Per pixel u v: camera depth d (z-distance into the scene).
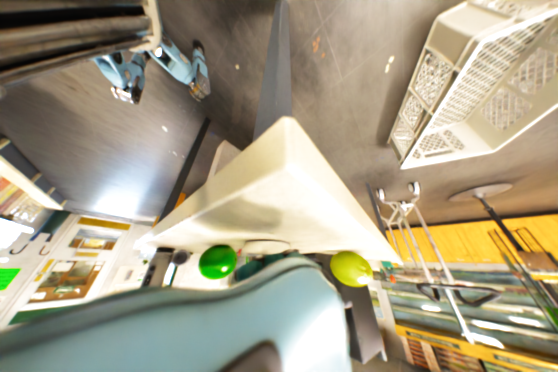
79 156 1.220
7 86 0.203
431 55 0.560
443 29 0.459
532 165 1.113
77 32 0.231
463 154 0.736
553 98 0.494
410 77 0.627
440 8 0.458
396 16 0.476
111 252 3.234
